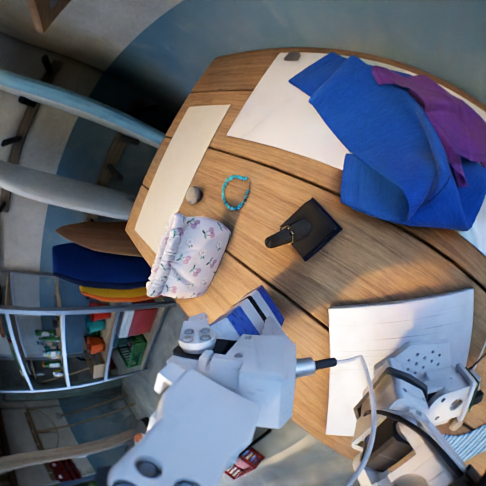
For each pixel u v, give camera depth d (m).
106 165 1.044
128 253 1.003
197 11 0.231
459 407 0.058
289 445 0.986
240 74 0.351
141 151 1.197
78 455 0.485
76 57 0.469
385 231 0.195
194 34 0.331
